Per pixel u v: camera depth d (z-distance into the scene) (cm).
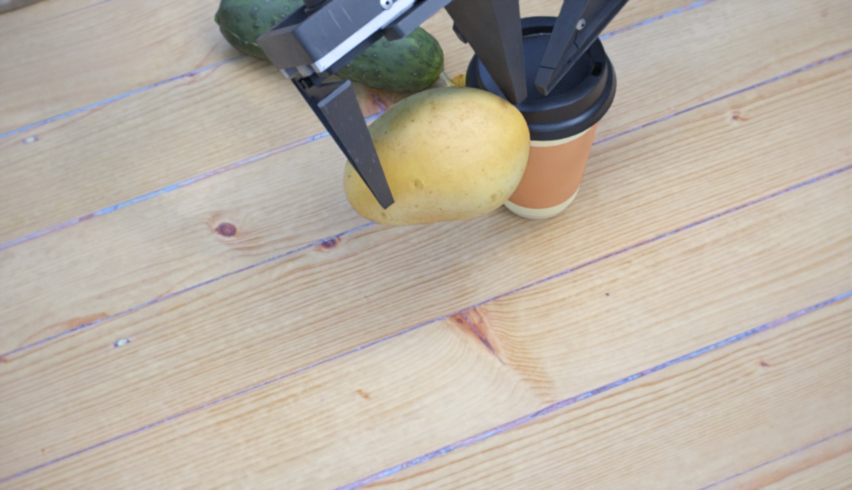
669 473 104.5
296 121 118.3
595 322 109.9
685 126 117.6
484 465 104.9
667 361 108.4
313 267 112.3
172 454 105.6
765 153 116.3
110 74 120.6
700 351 108.7
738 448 105.2
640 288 111.1
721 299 110.6
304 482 104.6
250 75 120.4
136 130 118.1
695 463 104.8
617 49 121.0
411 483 104.4
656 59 120.5
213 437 106.2
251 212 114.6
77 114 118.9
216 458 105.5
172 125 118.3
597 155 116.5
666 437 105.7
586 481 104.3
